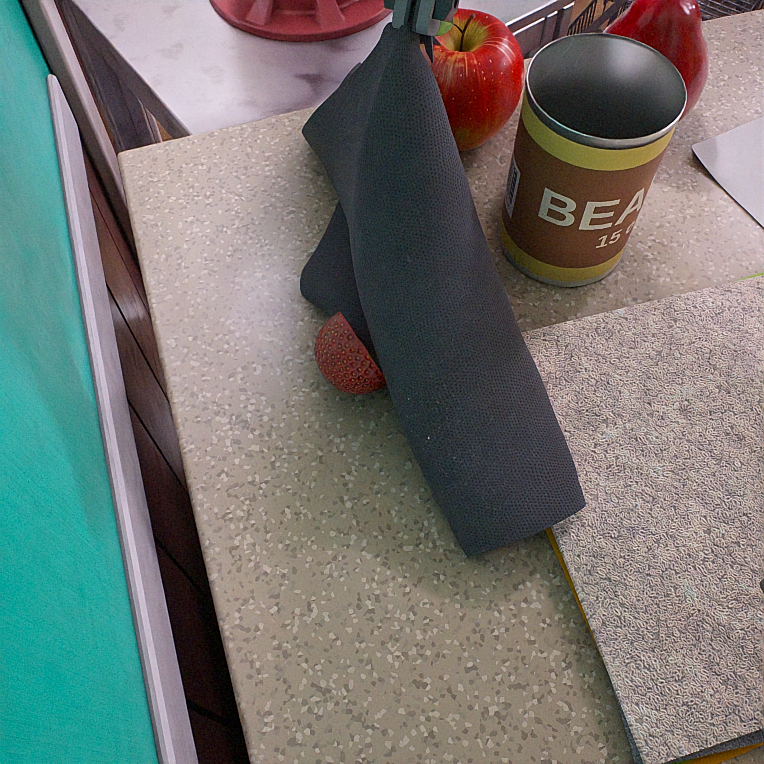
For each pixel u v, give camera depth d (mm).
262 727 322
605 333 408
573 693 328
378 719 323
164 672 304
